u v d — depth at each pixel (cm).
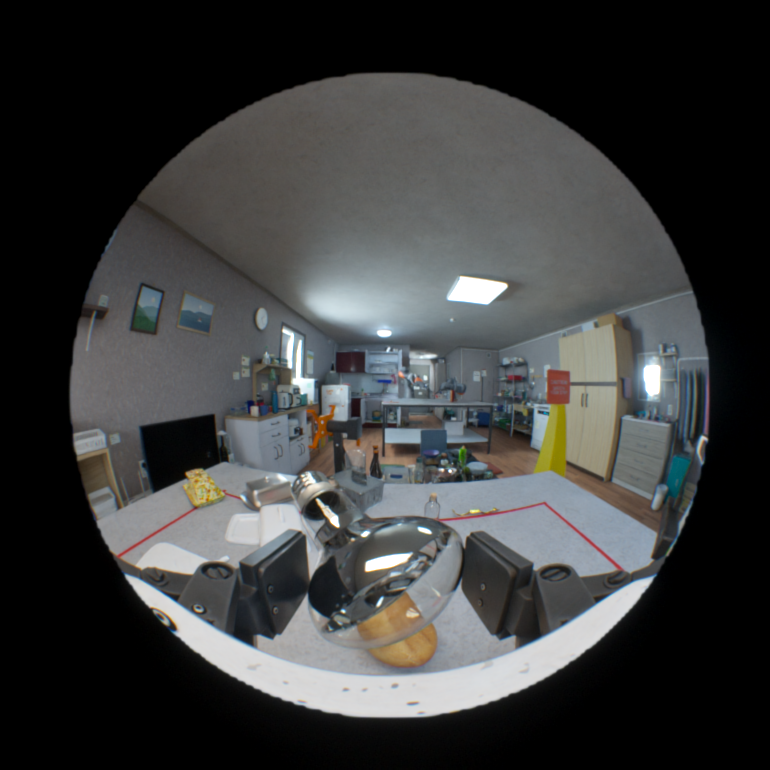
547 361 376.4
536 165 46.9
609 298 156.7
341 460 173.1
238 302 178.2
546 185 58.8
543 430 317.0
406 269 203.6
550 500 51.0
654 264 50.0
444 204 103.3
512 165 54.8
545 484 62.6
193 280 108.3
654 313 98.6
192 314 116.6
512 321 340.9
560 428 122.3
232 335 177.5
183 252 86.0
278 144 42.4
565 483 59.4
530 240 120.3
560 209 73.3
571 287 171.5
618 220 46.2
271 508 41.6
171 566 15.3
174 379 106.3
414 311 340.8
